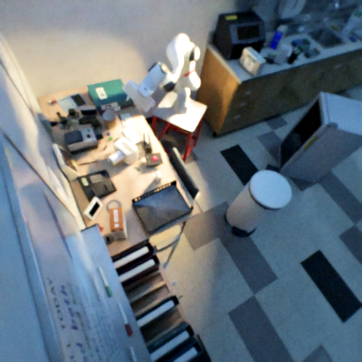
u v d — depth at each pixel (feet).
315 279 7.263
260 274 7.101
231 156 9.157
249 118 9.250
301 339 6.404
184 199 5.224
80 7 5.079
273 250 7.529
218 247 7.324
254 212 6.207
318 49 8.042
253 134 9.898
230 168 8.869
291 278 7.174
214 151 9.159
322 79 9.332
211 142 9.360
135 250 4.038
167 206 5.110
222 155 9.118
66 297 1.657
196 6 6.359
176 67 4.643
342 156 7.471
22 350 0.984
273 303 6.752
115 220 4.011
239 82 6.883
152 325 4.295
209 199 8.101
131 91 4.395
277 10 7.717
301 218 8.246
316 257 7.618
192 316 6.306
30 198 1.818
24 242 1.399
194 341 3.519
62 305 1.516
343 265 7.615
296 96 9.720
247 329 6.339
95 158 5.457
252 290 6.844
